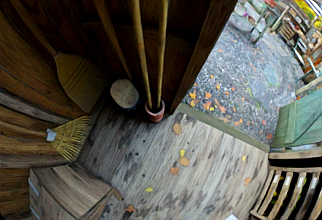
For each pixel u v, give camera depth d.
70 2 0.195
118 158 0.733
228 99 0.925
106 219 0.523
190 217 0.569
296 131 0.457
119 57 0.353
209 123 0.839
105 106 0.858
